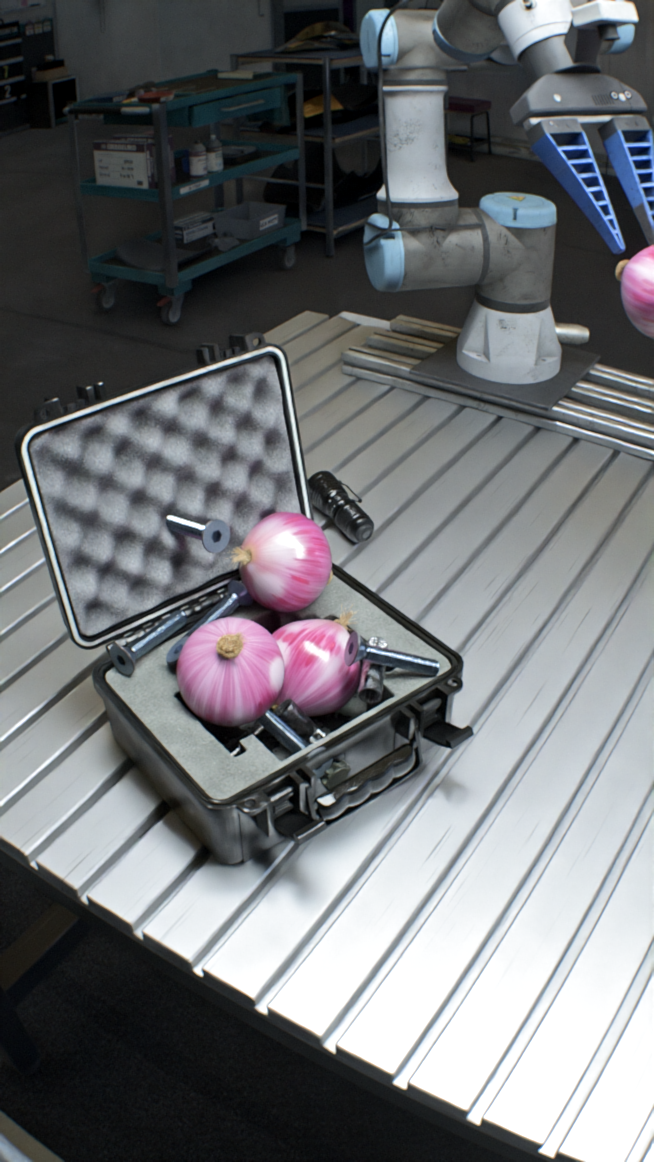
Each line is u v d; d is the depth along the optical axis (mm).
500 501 976
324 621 703
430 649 698
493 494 987
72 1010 1408
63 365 3346
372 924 589
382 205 1007
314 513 963
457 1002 554
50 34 7542
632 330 3541
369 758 661
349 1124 1255
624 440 1052
